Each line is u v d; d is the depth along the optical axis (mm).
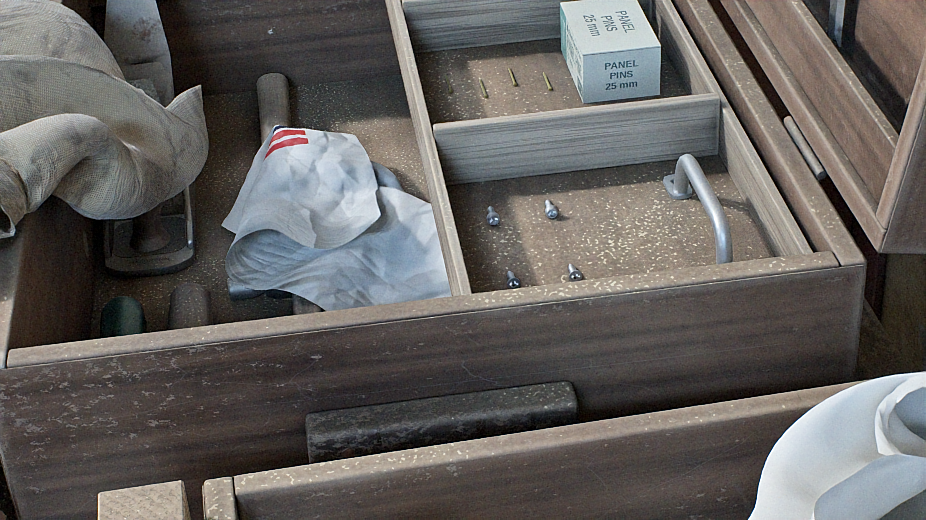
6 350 818
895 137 847
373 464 775
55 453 841
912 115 806
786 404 796
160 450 849
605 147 1015
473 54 1160
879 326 1079
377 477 773
